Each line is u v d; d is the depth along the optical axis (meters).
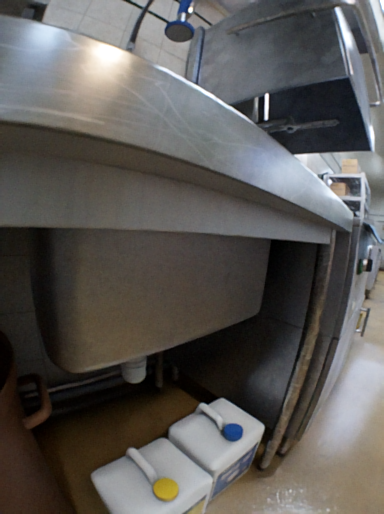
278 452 0.619
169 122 0.088
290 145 1.195
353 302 0.555
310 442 0.665
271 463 0.584
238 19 0.654
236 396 0.721
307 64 0.501
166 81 0.081
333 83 0.937
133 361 0.515
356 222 0.453
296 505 0.392
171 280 0.297
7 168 0.071
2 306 0.547
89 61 0.057
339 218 0.335
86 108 0.062
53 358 0.216
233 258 0.385
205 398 0.966
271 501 0.422
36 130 0.055
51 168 0.087
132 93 0.072
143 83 0.074
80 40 0.051
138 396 0.922
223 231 0.182
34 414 0.215
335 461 0.543
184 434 0.483
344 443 0.622
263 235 0.228
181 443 0.463
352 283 0.466
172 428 0.504
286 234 0.269
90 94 0.061
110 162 0.102
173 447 0.436
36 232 0.196
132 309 0.261
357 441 0.615
